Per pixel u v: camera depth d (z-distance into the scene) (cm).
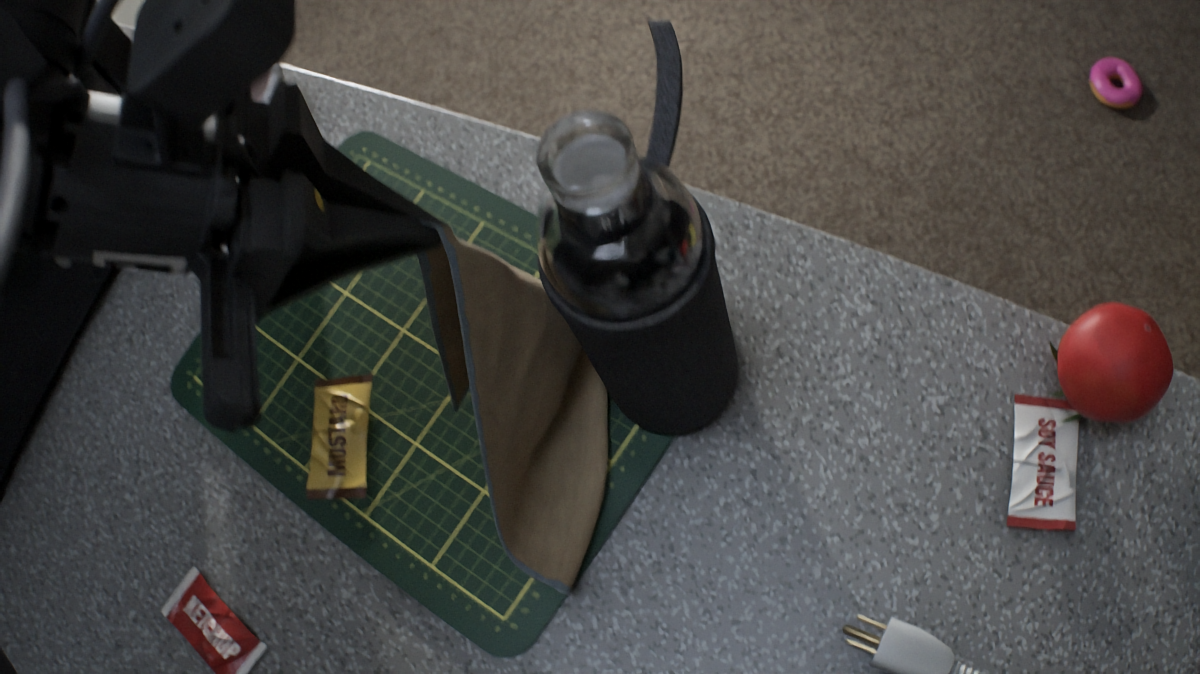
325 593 52.7
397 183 61.8
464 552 51.7
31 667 54.6
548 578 47.6
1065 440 47.0
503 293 41.2
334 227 32.8
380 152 63.1
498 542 51.5
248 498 55.9
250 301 30.7
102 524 57.5
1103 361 42.4
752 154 161.6
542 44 179.9
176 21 24.2
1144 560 44.0
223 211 28.9
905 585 46.6
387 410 55.8
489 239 58.7
